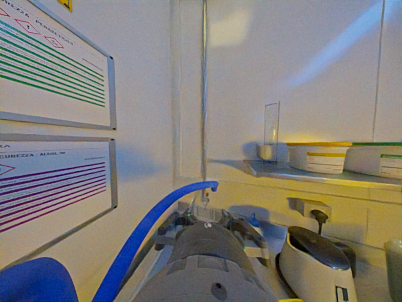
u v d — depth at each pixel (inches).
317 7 15.30
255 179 19.33
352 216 14.93
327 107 15.38
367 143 10.06
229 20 19.76
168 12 23.60
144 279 12.54
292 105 16.86
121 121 13.25
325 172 10.72
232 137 20.51
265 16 17.66
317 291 9.53
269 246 16.45
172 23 24.31
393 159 9.13
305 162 11.77
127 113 14.04
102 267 11.35
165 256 16.71
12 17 6.31
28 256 6.82
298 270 10.73
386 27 13.10
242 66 19.30
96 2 10.60
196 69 22.64
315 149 11.00
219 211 21.44
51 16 7.63
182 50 23.67
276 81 17.50
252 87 18.85
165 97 22.77
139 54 15.88
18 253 6.57
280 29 17.00
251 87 18.91
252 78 18.78
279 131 17.66
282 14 16.82
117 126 12.77
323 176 9.76
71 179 8.80
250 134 19.31
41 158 7.35
